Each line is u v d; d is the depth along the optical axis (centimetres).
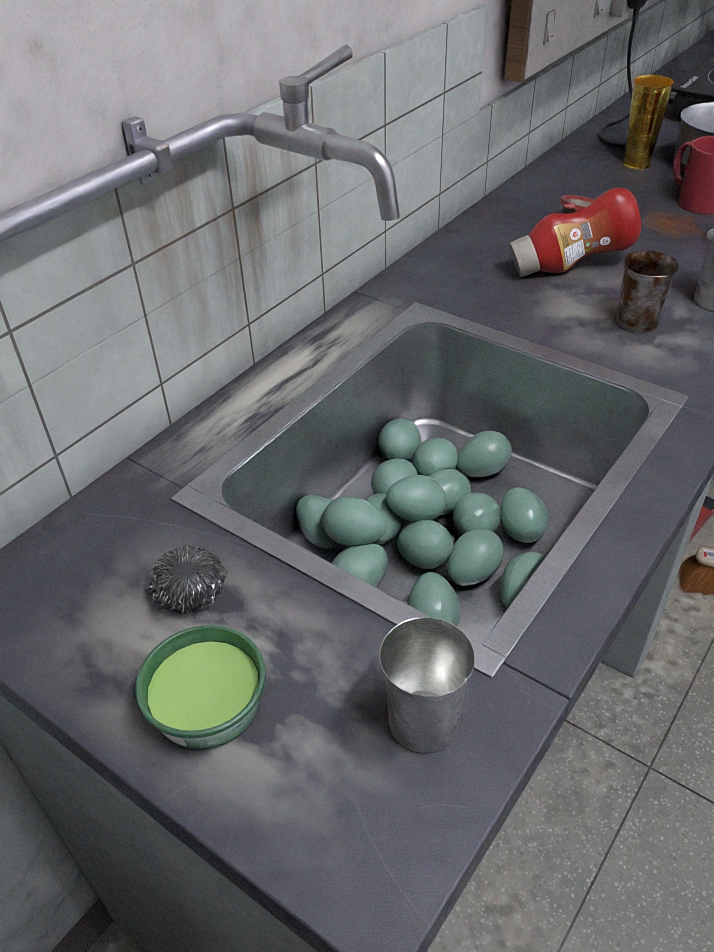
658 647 173.0
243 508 95.2
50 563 82.0
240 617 76.5
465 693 70.0
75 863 120.1
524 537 100.9
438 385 118.2
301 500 103.2
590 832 145.0
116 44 73.3
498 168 141.2
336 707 69.3
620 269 121.7
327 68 79.2
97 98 73.8
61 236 75.0
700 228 130.5
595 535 82.9
